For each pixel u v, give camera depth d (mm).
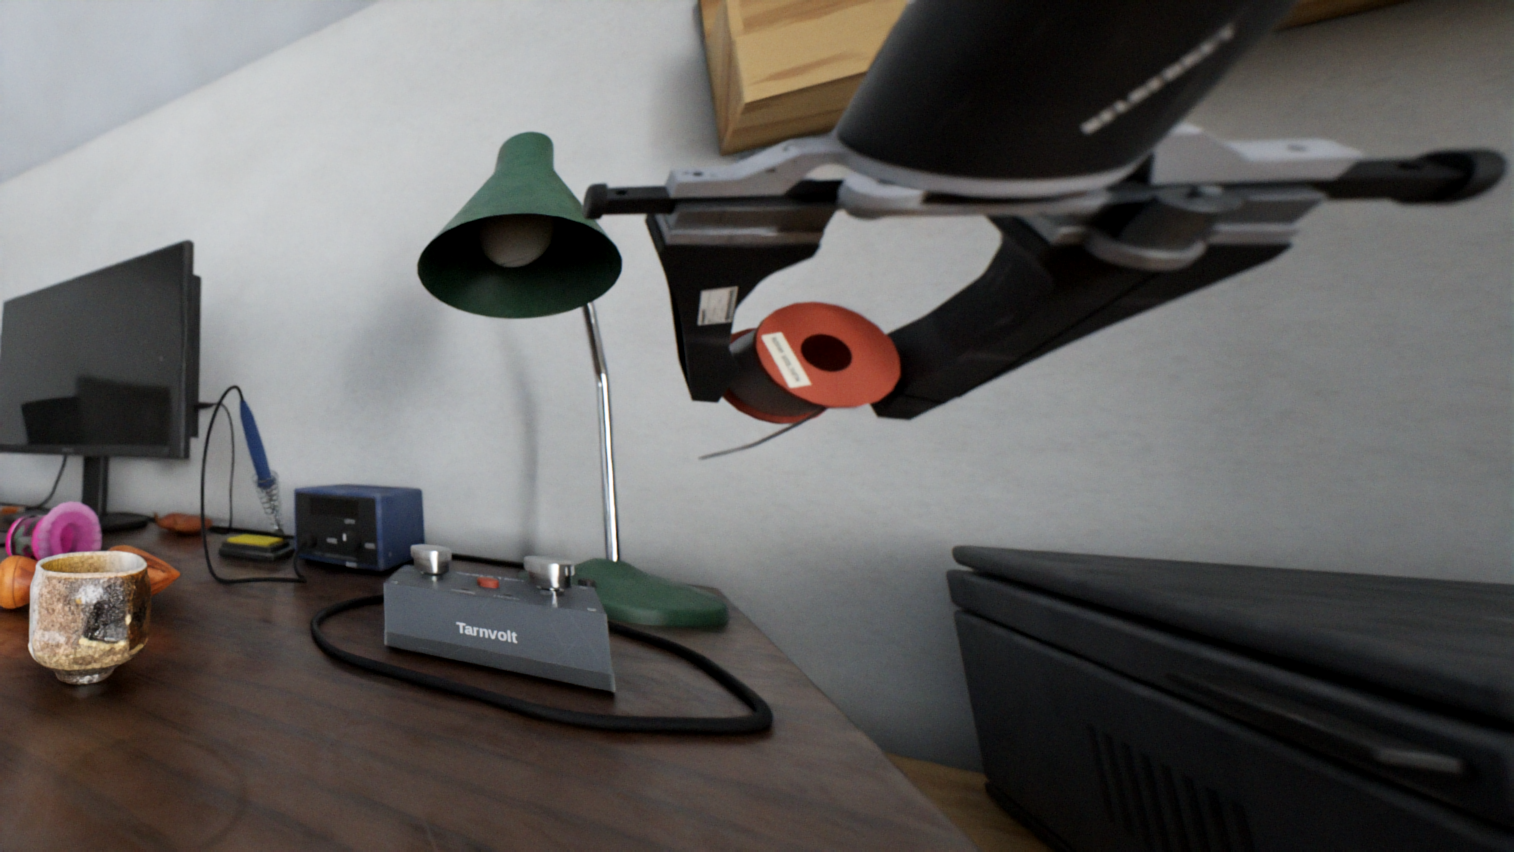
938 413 475
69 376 916
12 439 1013
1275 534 380
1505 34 358
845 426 506
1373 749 177
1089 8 114
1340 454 370
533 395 659
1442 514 349
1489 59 360
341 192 854
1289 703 206
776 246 176
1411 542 353
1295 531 376
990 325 176
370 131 839
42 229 1328
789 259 177
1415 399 358
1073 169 130
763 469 534
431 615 332
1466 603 253
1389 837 188
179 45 1039
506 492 662
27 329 1030
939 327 191
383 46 846
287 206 911
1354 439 368
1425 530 351
